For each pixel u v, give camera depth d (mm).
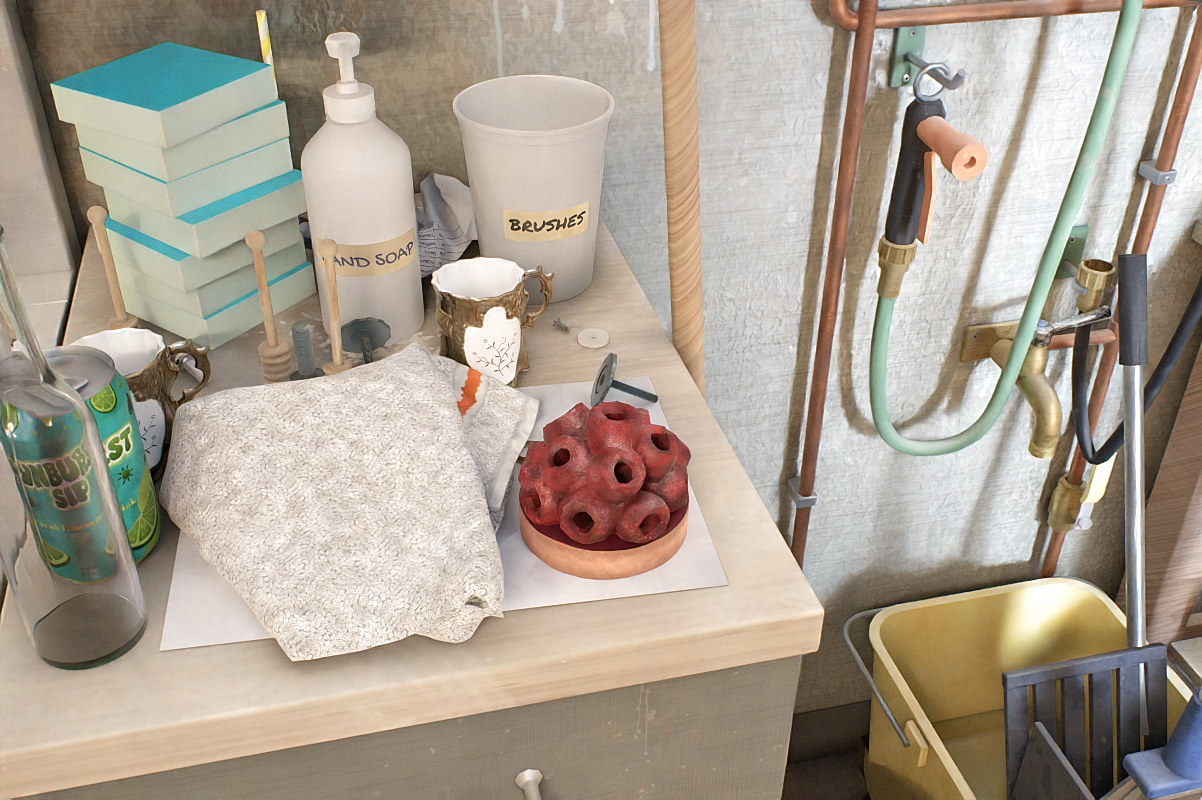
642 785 710
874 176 1181
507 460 705
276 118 838
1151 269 1332
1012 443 1430
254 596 615
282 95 1002
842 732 1655
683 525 671
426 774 660
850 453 1377
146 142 775
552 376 826
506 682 612
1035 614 1509
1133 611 1269
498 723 651
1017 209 1244
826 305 1209
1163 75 1197
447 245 955
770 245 1197
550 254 881
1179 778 1107
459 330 775
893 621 1452
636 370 833
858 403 1338
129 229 842
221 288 846
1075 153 1223
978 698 1562
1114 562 1598
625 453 637
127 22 942
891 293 1187
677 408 795
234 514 650
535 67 1040
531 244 874
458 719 642
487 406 761
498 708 621
